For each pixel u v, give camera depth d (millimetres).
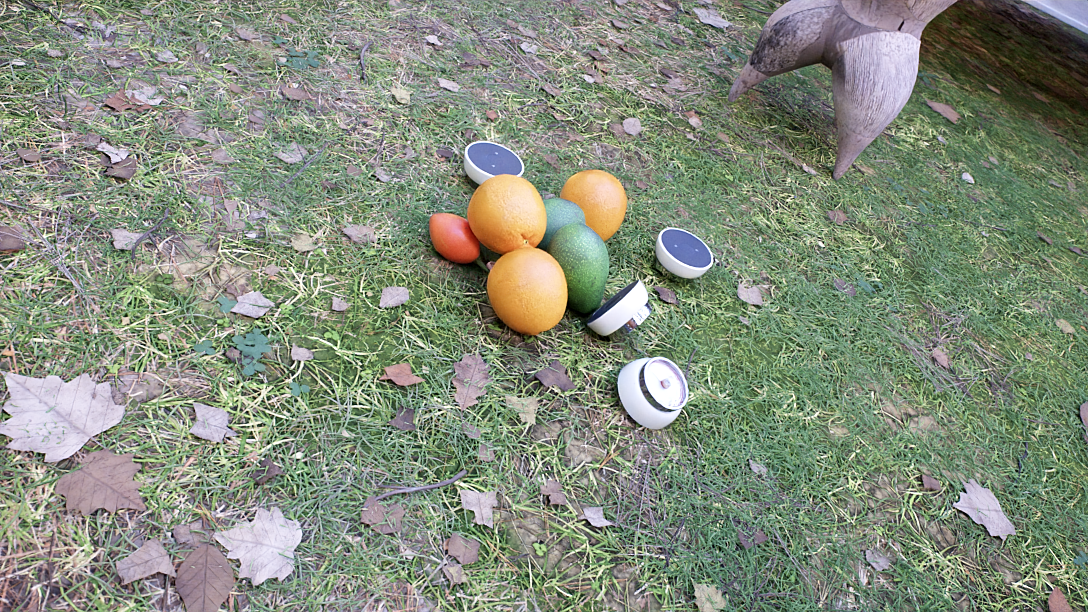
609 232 996
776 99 1551
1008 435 1071
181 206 822
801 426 934
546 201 946
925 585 837
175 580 580
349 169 960
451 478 721
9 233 731
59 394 644
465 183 1021
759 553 787
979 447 1032
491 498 721
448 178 1018
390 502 684
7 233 730
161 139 885
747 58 1642
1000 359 1196
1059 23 2920
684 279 1036
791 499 851
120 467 622
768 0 1934
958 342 1186
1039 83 2290
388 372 775
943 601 832
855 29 1297
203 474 644
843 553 826
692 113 1380
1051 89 2289
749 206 1237
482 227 869
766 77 1426
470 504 711
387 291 846
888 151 1572
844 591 796
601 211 973
